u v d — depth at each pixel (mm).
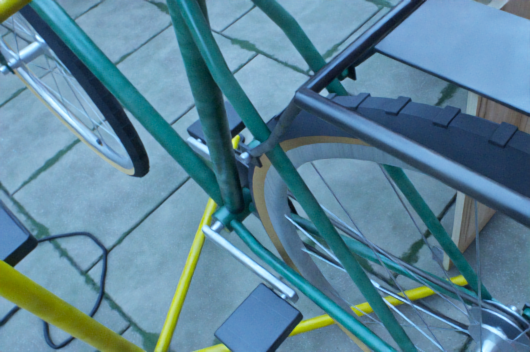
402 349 466
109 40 1797
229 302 1124
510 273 1095
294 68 1580
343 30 1674
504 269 1102
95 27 1863
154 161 1406
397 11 244
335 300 757
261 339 615
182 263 1197
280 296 651
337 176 1305
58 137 1514
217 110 490
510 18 231
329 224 399
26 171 1442
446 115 273
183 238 1240
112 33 1823
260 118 356
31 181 1415
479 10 237
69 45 644
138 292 1162
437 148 275
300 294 1118
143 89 1605
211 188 725
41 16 630
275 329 622
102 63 656
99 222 1297
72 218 1315
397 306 1078
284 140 398
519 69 209
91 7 1953
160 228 1266
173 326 1001
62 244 1268
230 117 865
